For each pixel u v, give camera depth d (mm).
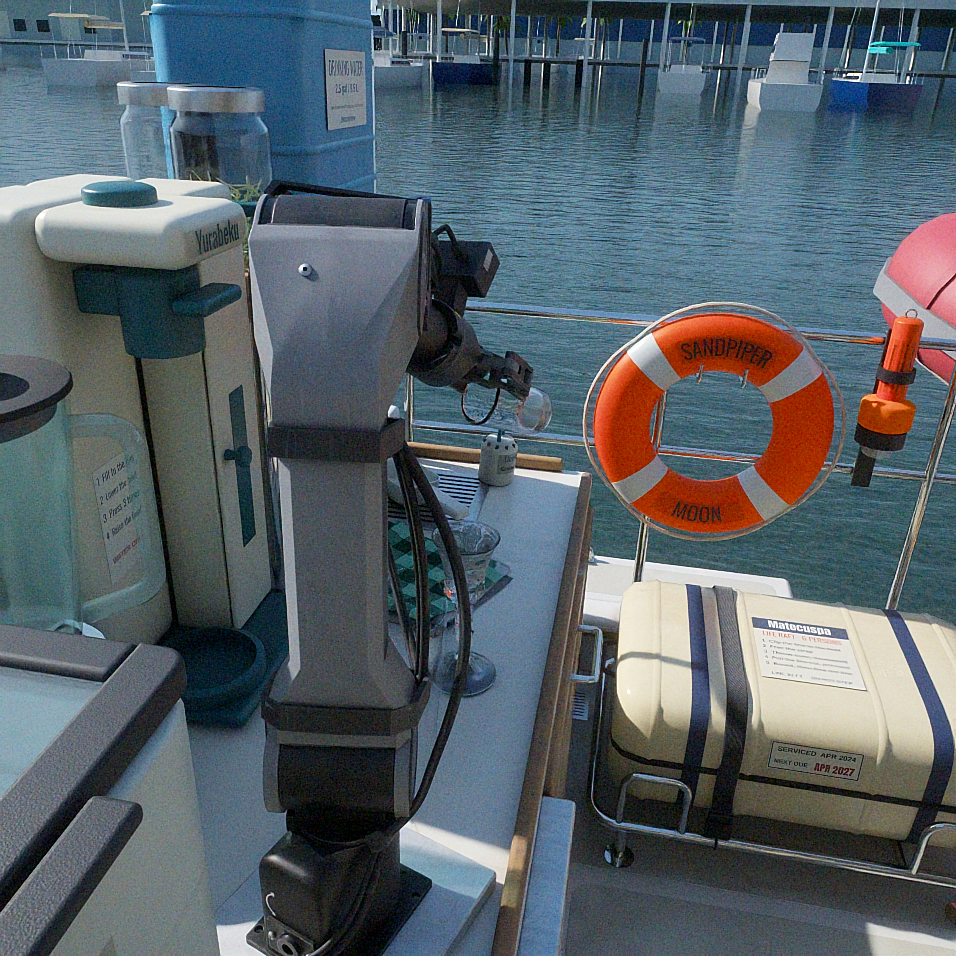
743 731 1554
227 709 708
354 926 483
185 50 821
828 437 1802
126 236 539
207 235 566
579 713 2076
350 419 400
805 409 1773
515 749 705
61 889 234
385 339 399
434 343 787
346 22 895
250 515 795
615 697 1650
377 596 442
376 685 457
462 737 716
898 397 1740
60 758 275
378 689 458
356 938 516
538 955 587
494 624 863
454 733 720
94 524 657
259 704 744
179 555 774
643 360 1797
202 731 712
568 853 665
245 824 627
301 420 401
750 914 1595
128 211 548
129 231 538
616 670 1709
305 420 401
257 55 810
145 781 294
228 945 525
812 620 1806
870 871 1586
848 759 1529
